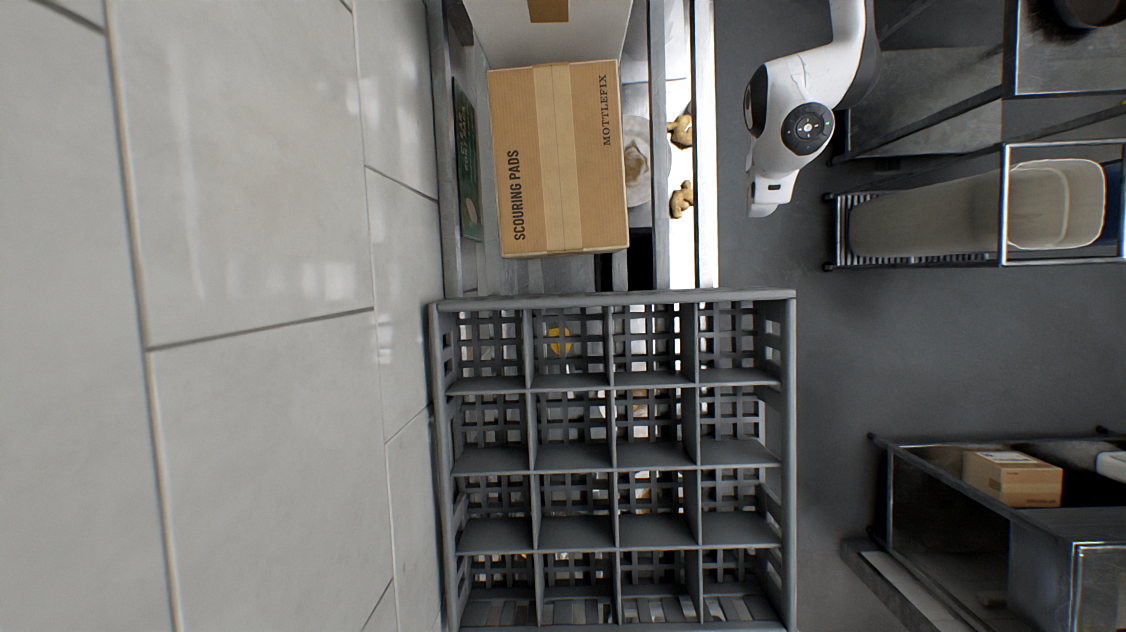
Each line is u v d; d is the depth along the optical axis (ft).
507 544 1.709
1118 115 4.690
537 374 1.848
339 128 1.081
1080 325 6.773
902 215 5.208
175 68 0.633
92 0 0.524
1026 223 4.643
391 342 1.337
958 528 6.478
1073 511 4.918
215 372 0.682
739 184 6.717
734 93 6.619
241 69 0.762
